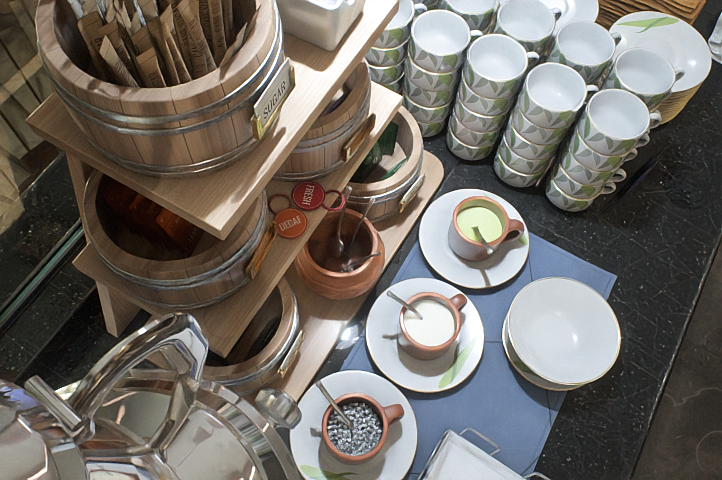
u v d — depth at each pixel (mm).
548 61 1002
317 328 968
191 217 564
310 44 644
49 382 936
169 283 663
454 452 882
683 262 1064
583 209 1078
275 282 776
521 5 1012
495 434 930
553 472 913
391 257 1026
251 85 508
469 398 950
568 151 986
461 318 989
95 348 960
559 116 919
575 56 1012
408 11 1003
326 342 959
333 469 890
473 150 1086
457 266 1027
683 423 1834
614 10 1234
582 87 938
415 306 948
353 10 630
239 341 921
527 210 1093
